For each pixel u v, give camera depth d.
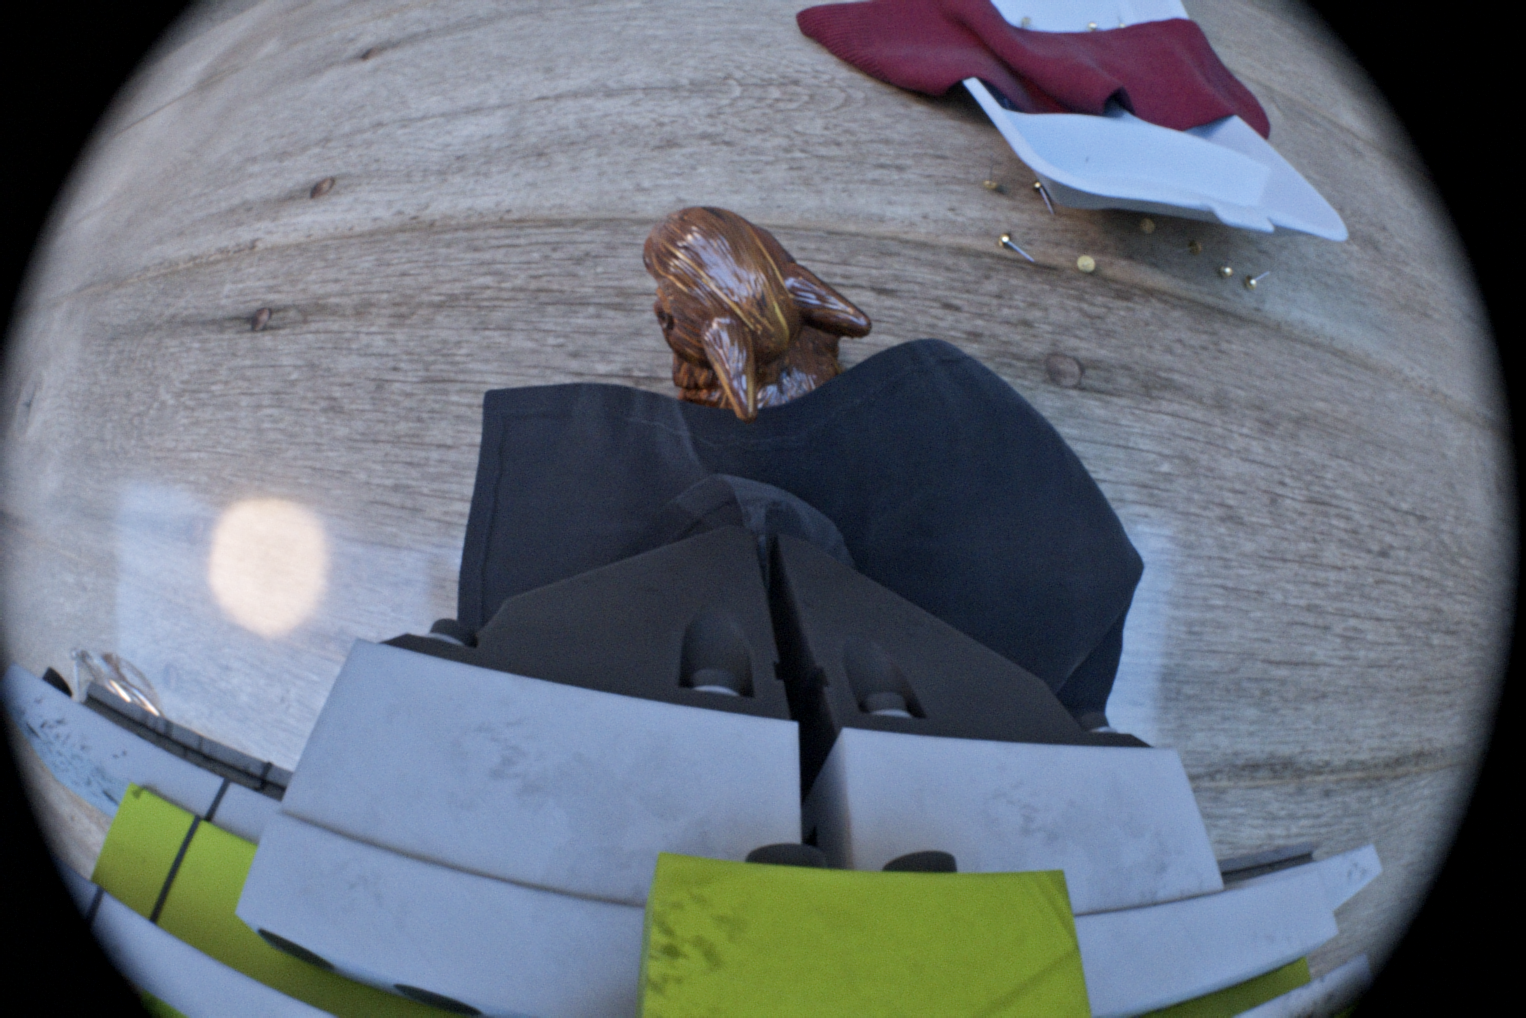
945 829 0.056
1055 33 0.241
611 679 0.066
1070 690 0.201
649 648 0.074
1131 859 0.055
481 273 0.251
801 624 0.091
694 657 0.080
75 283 0.304
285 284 0.264
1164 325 0.225
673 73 0.265
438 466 0.237
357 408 0.246
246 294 0.267
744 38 0.267
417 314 0.251
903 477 0.189
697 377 0.170
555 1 0.287
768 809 0.055
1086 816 0.059
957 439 0.190
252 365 0.257
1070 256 0.233
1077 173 0.215
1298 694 0.195
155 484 0.253
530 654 0.067
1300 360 0.218
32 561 0.260
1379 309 0.218
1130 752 0.067
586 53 0.273
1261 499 0.210
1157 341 0.224
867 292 0.236
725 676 0.071
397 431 0.242
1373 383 0.213
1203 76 0.227
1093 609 0.191
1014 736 0.070
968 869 0.053
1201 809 0.192
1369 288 0.221
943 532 0.206
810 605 0.096
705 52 0.266
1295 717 0.193
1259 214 0.160
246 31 0.340
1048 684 0.190
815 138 0.251
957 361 0.196
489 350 0.244
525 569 0.224
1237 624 0.203
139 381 0.268
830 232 0.242
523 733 0.055
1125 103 0.214
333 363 0.251
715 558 0.107
